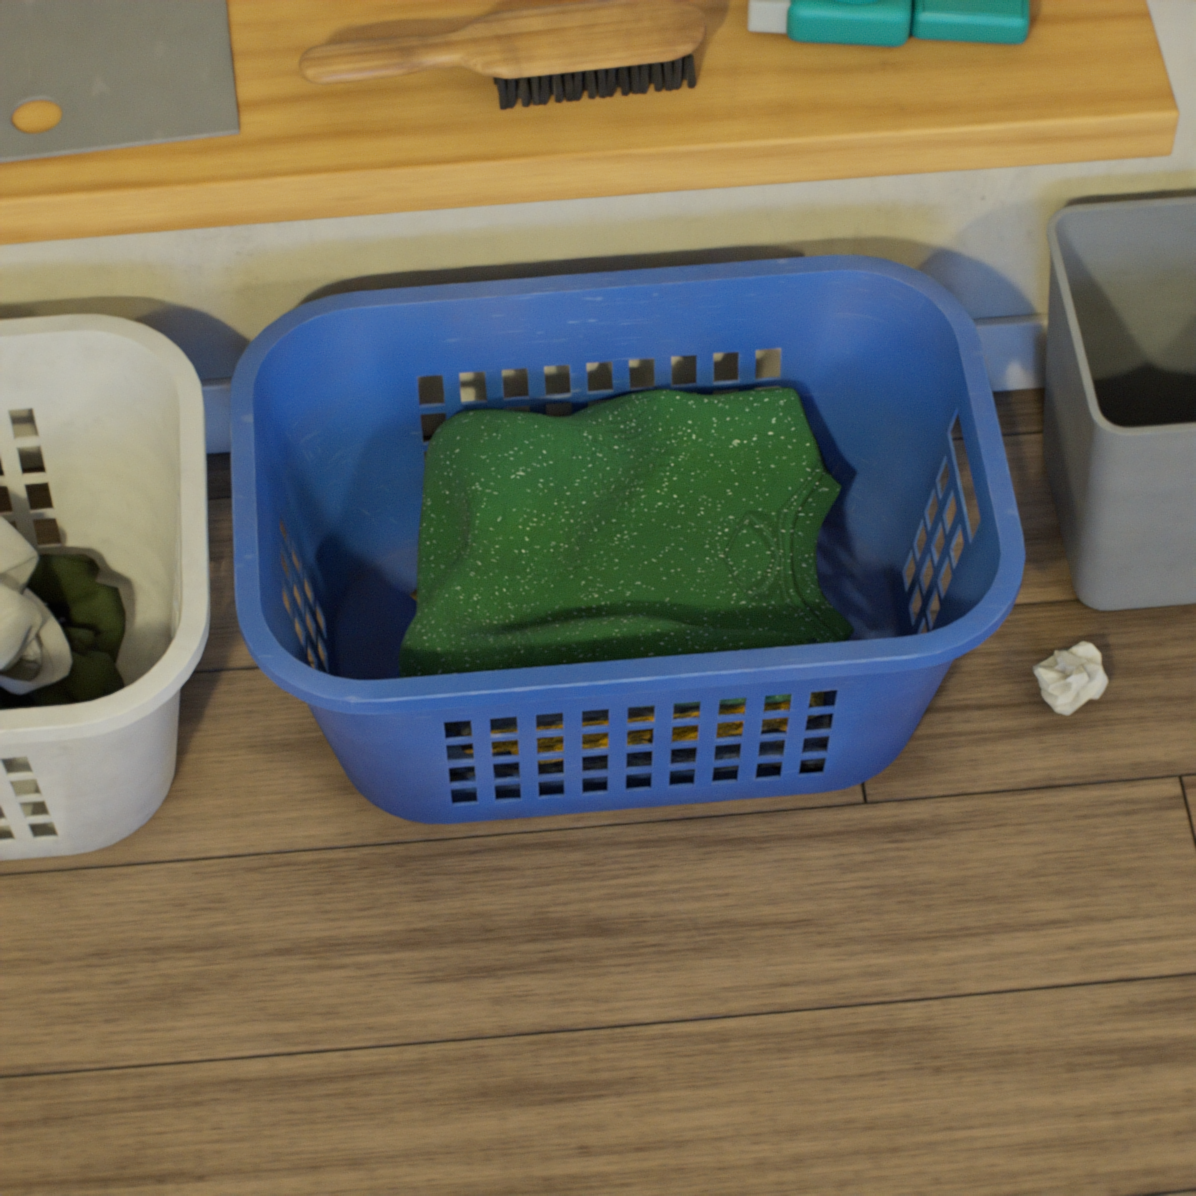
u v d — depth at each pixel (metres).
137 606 2.563
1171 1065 2.309
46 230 1.636
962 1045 2.321
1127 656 2.526
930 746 2.478
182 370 2.365
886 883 2.405
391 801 2.410
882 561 2.576
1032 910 2.389
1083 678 2.466
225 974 2.364
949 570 2.579
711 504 2.453
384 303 2.402
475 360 2.450
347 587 2.568
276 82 1.663
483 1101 2.299
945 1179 2.257
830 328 2.458
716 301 2.428
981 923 2.383
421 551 2.432
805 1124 2.285
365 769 2.362
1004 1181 2.256
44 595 2.514
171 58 1.671
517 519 2.382
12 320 2.397
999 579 2.241
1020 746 2.477
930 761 2.470
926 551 2.459
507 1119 2.290
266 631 2.222
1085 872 2.408
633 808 2.443
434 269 2.510
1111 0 1.693
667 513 2.450
